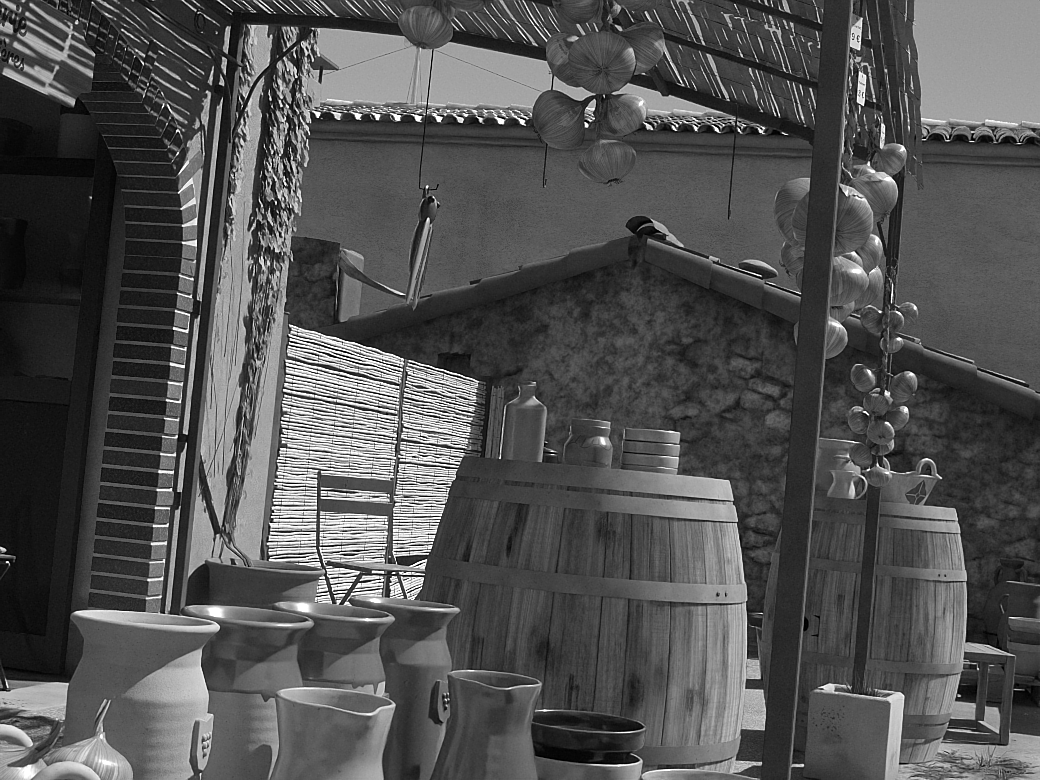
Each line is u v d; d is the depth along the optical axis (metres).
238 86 6.219
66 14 4.882
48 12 4.786
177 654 1.468
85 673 1.465
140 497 5.866
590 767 1.874
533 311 10.369
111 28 5.294
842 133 2.424
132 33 5.455
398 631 1.910
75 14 5.076
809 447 2.377
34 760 1.271
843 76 2.407
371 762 1.464
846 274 2.533
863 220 2.462
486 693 1.765
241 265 6.423
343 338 10.538
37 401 5.976
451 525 3.465
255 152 6.469
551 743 1.886
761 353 9.998
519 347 10.379
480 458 3.462
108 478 5.903
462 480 3.505
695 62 5.262
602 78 2.440
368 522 8.133
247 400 6.509
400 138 16.031
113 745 1.439
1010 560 9.208
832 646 5.649
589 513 3.292
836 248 2.480
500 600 3.296
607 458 3.443
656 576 3.283
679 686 3.281
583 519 3.289
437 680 1.918
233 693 1.570
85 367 5.941
